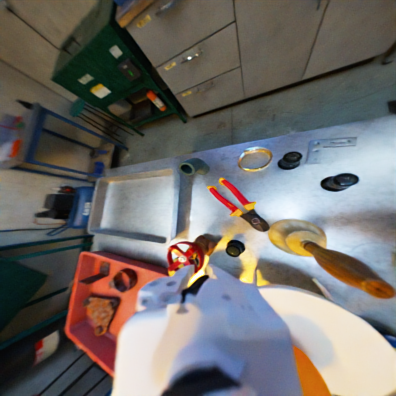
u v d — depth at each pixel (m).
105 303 0.338
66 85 1.092
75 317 0.359
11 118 1.305
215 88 1.069
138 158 1.798
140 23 0.703
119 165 1.958
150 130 1.798
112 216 0.414
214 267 0.121
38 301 1.378
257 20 0.683
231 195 0.268
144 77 1.012
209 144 1.347
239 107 1.278
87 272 0.387
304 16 0.666
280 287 0.148
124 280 0.344
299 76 0.961
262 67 0.906
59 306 1.580
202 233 0.280
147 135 1.806
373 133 0.194
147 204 0.359
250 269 0.229
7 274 0.963
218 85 1.043
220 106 1.252
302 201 0.216
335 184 0.181
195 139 1.437
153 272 0.261
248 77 0.975
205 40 0.768
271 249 0.222
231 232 0.255
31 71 1.373
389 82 0.847
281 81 1.000
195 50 0.817
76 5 0.919
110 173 0.470
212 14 0.666
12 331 1.277
